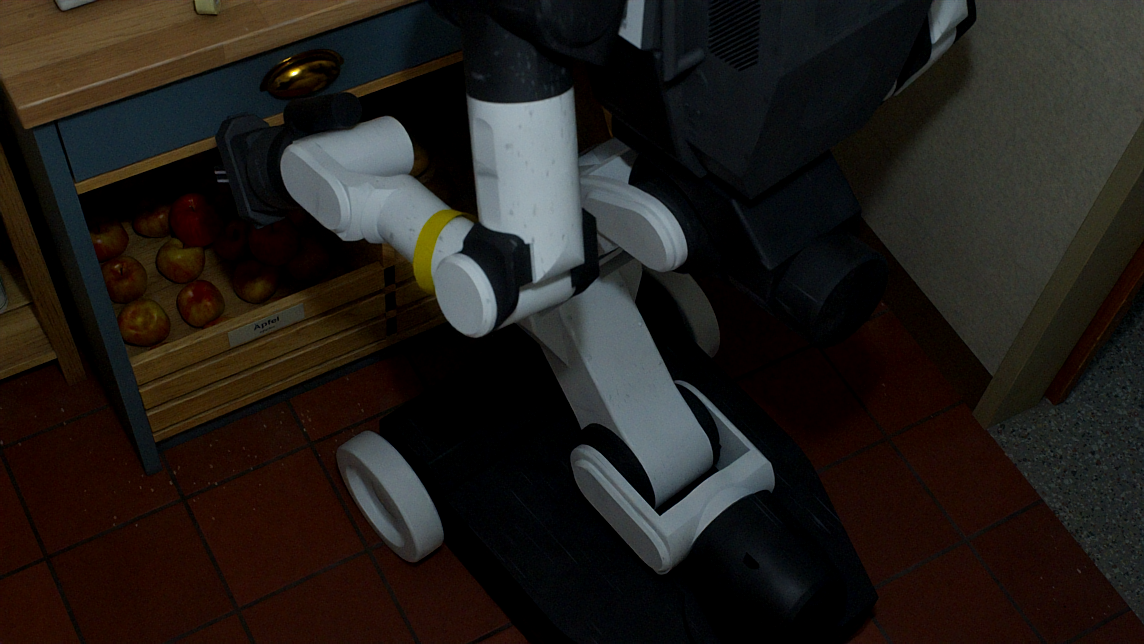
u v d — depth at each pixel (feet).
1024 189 7.145
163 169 8.309
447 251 4.733
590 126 7.690
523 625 7.199
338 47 5.972
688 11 4.354
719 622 6.672
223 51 5.569
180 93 5.740
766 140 4.468
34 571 7.384
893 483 7.990
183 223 7.658
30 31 5.494
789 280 5.005
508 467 7.242
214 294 7.677
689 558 6.586
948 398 8.301
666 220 5.209
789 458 7.384
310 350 7.544
